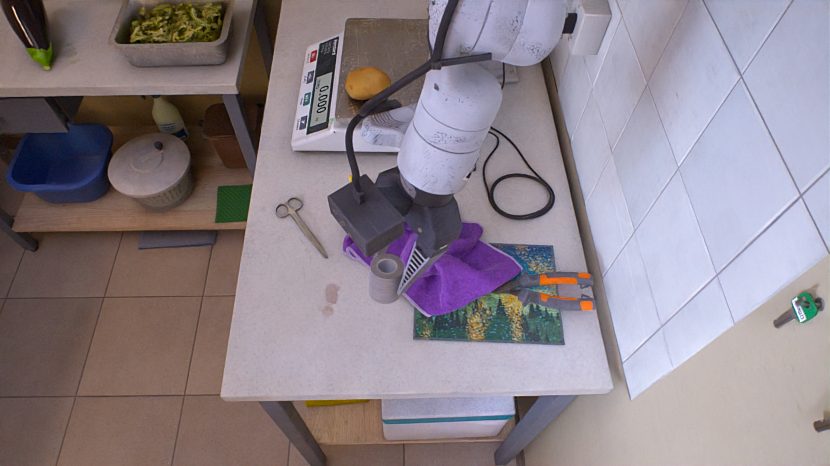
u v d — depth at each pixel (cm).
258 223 98.3
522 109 114.2
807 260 46.4
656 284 73.7
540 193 102.7
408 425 126.3
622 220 84.5
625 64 82.6
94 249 192.2
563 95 112.8
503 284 90.8
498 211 99.8
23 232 183.8
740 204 55.4
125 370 169.4
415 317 88.7
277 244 96.0
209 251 192.5
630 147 81.3
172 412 162.9
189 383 167.6
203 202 184.2
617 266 86.6
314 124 104.0
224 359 171.8
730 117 56.9
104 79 124.4
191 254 191.7
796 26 47.1
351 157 49.4
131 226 178.7
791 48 47.8
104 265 188.9
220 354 172.7
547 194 102.6
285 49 123.1
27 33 122.8
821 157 44.6
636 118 79.2
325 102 106.0
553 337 87.2
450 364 85.0
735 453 56.5
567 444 112.7
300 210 99.9
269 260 94.3
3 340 173.9
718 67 58.9
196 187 187.4
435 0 40.3
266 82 191.4
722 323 58.7
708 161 61.0
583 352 86.3
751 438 53.9
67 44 130.6
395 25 111.8
